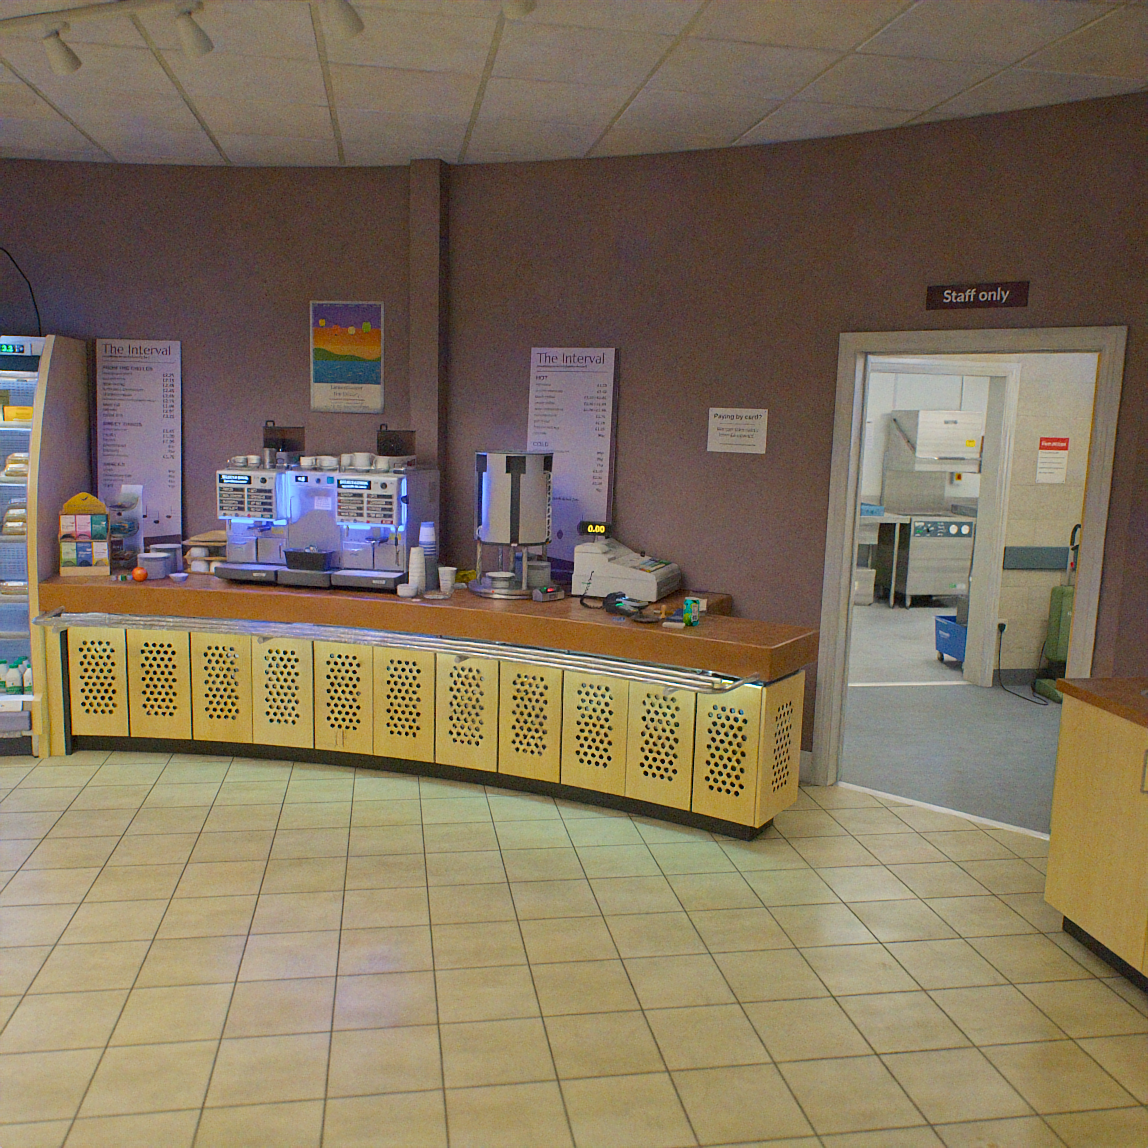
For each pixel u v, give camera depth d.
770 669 4.120
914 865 4.245
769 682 4.444
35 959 3.346
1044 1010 3.221
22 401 5.613
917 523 9.835
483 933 3.594
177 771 5.075
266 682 5.119
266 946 3.467
